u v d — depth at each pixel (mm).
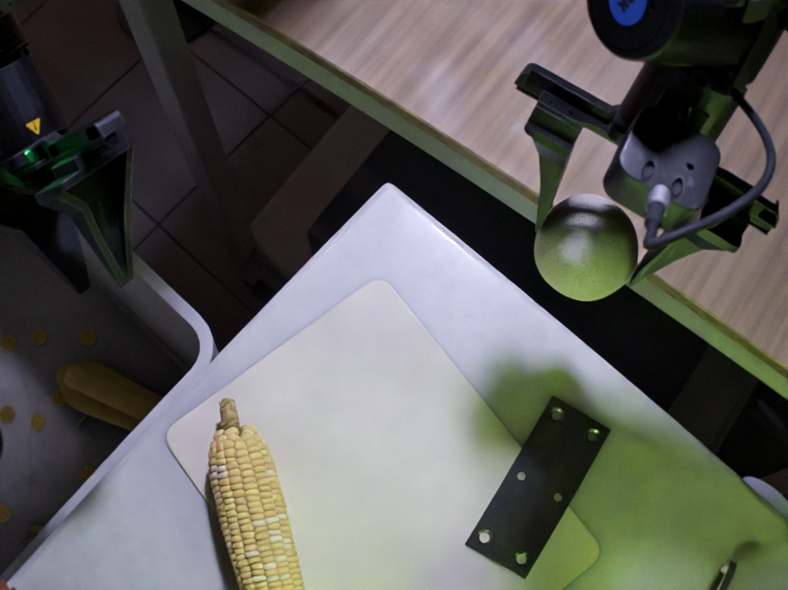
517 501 677
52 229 586
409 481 684
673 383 1453
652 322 1483
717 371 1562
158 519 676
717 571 661
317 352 713
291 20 766
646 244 407
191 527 675
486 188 771
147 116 1873
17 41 512
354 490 682
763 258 704
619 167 445
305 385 705
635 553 669
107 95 1889
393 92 745
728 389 1552
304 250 1625
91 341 1165
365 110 793
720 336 714
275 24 765
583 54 757
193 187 1825
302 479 684
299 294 729
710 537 672
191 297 1757
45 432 1131
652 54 423
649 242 407
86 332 1169
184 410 701
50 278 1192
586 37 763
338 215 1536
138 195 1820
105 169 543
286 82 1895
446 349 716
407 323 720
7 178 527
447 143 743
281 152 1846
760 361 702
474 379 709
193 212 1808
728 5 422
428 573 664
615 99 745
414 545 670
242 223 1512
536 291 1498
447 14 768
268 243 1629
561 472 684
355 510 677
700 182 447
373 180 1555
